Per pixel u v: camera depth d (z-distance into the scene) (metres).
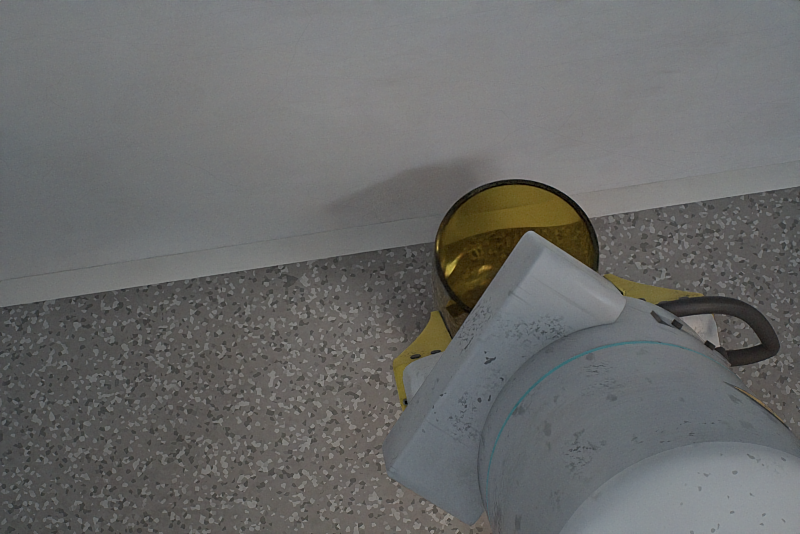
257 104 0.826
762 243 0.944
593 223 0.951
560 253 0.625
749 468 0.479
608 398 0.540
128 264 0.941
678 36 0.830
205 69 0.794
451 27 0.795
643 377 0.550
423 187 0.921
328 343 0.925
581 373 0.573
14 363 0.924
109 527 0.885
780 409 0.904
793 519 0.480
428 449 0.621
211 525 0.884
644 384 0.543
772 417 0.536
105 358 0.924
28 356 0.925
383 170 0.899
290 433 0.904
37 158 0.837
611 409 0.531
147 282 0.941
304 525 0.883
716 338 0.737
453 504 0.625
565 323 0.615
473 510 0.626
